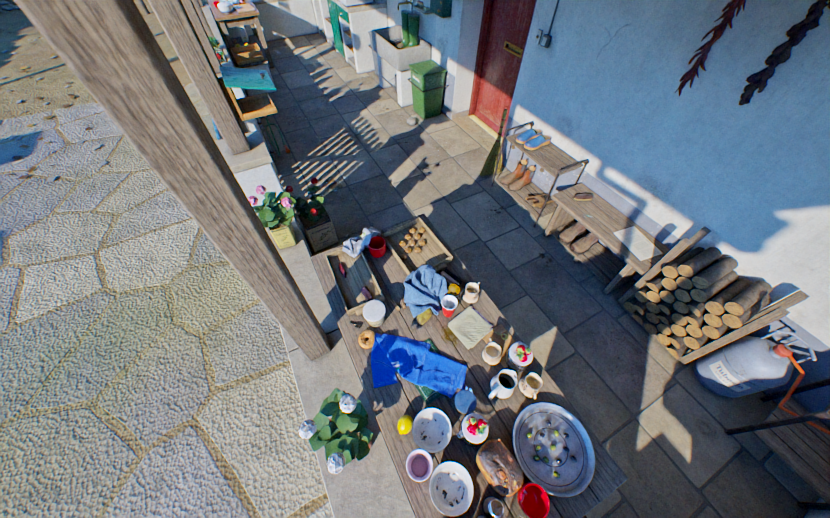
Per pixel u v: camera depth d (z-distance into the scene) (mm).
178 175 671
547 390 1359
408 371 1381
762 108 1602
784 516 1692
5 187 3349
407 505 1240
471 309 1584
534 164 3174
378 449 1357
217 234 817
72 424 1959
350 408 1074
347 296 1637
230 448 1882
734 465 1834
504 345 1477
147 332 2337
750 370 1801
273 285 1057
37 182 3402
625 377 2142
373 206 3179
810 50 1402
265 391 2082
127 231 2963
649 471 1815
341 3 4558
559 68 2527
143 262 2738
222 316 2419
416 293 1569
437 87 3931
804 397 1902
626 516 1691
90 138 3929
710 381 2027
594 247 2755
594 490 1145
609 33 2104
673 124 1974
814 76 1419
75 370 2164
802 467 1689
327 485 1279
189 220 3052
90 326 2369
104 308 2461
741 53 1595
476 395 1346
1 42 5933
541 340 2304
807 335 1780
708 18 1654
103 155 3709
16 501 1726
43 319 2400
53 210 3139
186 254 2793
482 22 3448
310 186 3369
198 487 1766
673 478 1795
